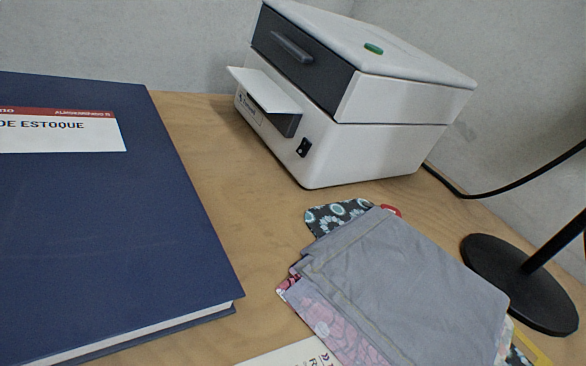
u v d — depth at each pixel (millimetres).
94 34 499
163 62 581
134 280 215
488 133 537
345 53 321
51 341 173
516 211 516
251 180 378
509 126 514
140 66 564
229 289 234
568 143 460
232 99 526
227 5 578
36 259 203
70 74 515
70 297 193
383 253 326
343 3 707
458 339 274
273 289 273
